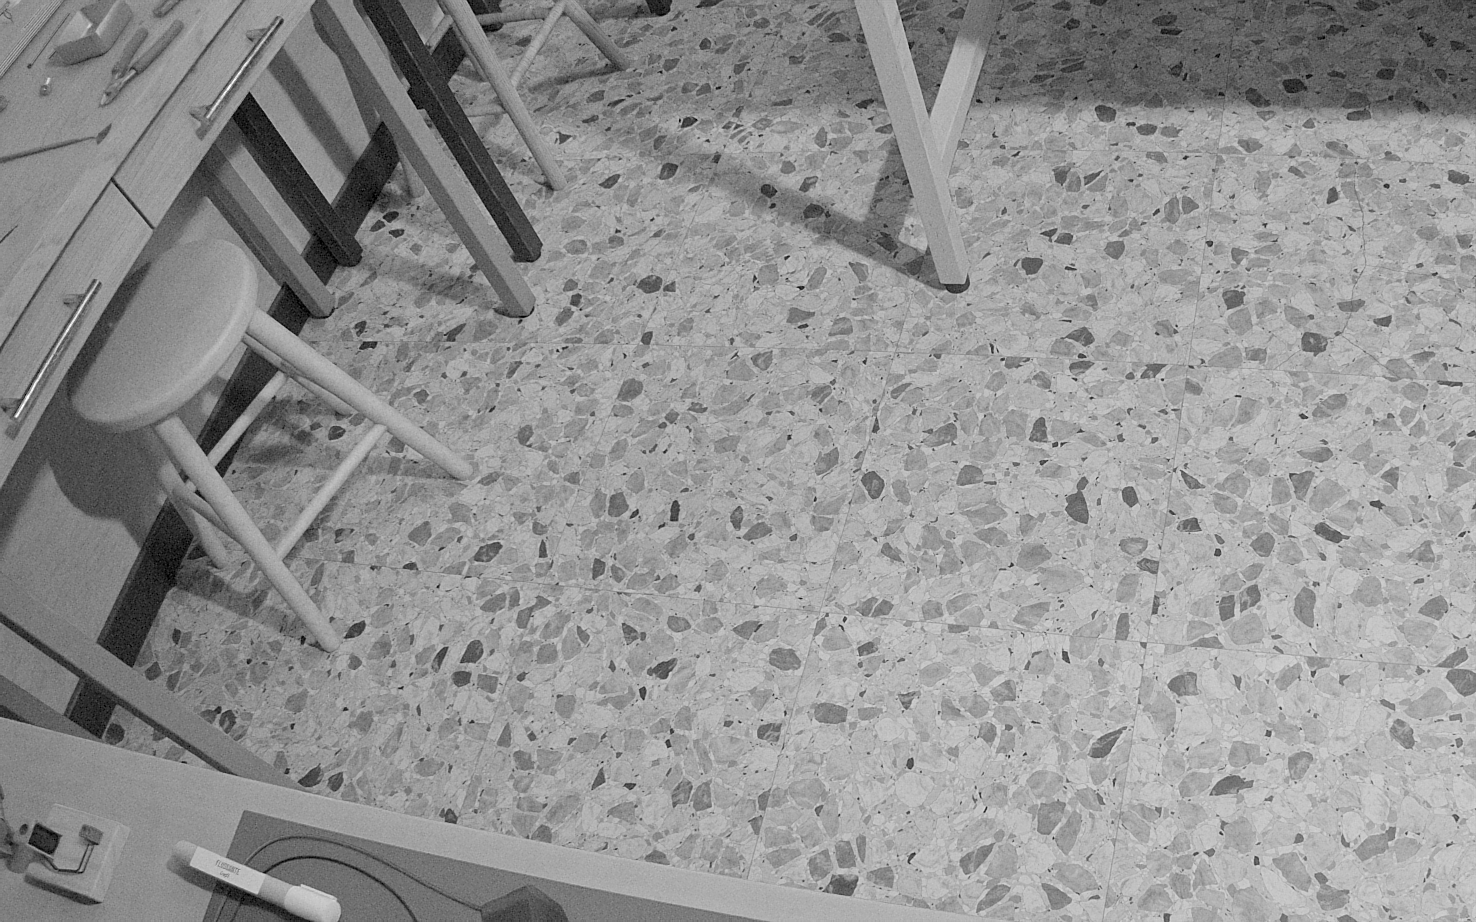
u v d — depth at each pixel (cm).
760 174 204.6
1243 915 134.0
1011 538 162.1
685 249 198.4
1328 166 186.5
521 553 173.1
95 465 166.9
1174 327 175.2
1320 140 189.5
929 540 163.8
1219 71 200.7
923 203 169.6
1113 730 147.0
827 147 205.3
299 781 160.0
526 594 169.5
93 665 120.1
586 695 160.0
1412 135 187.5
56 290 111.9
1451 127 187.3
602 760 155.0
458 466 179.5
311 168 204.9
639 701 158.4
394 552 177.1
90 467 166.1
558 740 157.3
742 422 178.4
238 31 130.9
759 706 155.5
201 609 178.2
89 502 166.3
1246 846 137.8
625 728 156.7
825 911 63.2
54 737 76.4
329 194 210.2
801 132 208.4
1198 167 190.1
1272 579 153.6
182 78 124.1
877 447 172.5
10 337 107.0
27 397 105.9
